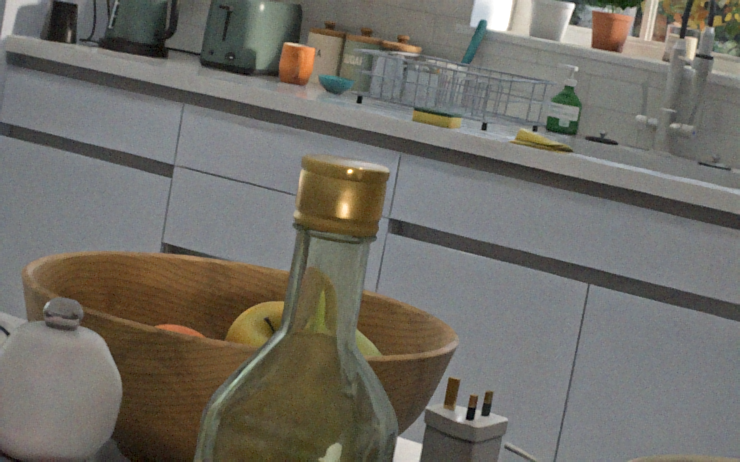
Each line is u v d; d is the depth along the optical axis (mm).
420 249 4285
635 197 4072
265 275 1365
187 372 1105
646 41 4888
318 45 4922
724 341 3935
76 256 1296
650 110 4629
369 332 1331
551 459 4144
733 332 3924
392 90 4450
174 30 4856
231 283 1363
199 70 4704
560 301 4118
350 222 676
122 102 4685
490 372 4210
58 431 705
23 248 4863
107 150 4773
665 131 4524
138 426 1138
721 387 3942
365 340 1230
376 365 1129
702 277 3954
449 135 4214
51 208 4811
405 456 1337
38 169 4827
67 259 1286
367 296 1340
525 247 4155
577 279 4148
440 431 1299
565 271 4161
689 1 4479
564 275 4163
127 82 4734
